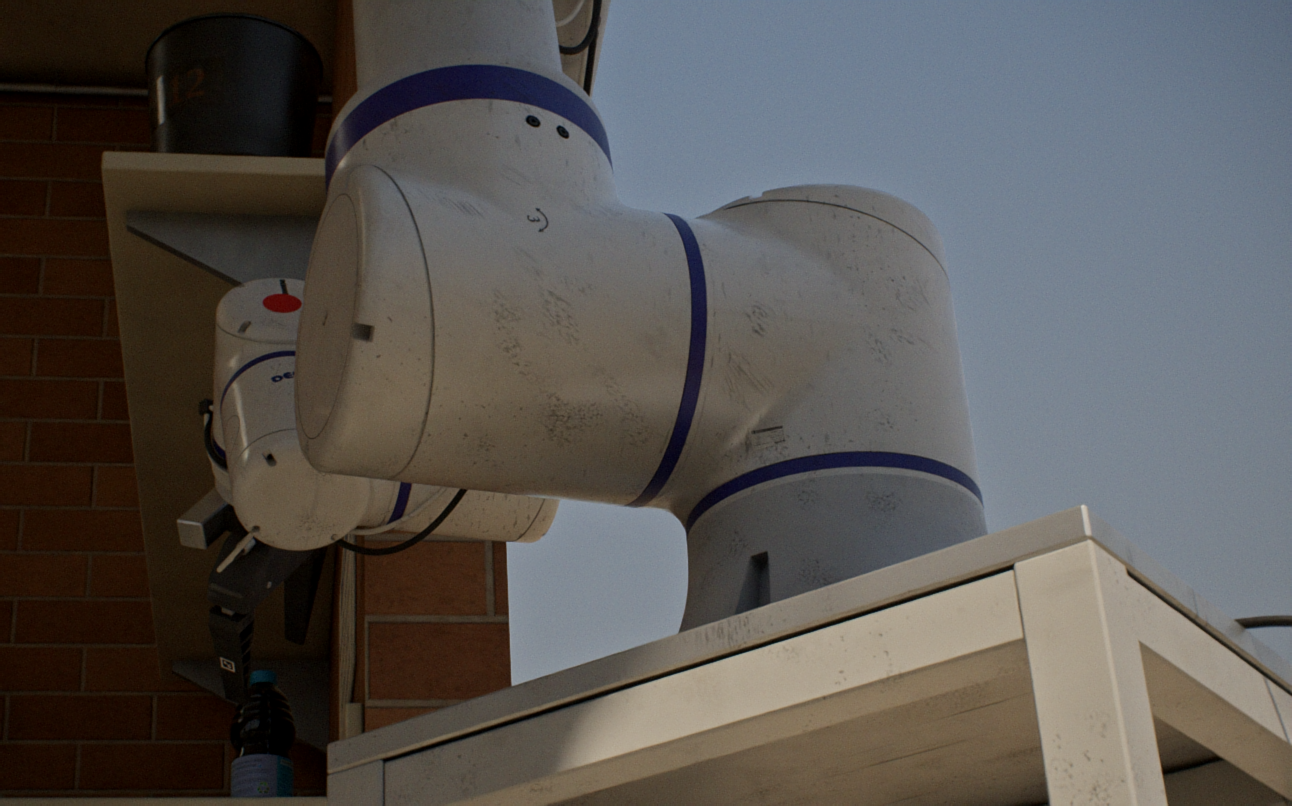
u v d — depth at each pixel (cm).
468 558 182.1
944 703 101.6
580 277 105.5
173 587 279.7
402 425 103.6
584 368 105.0
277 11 348.1
